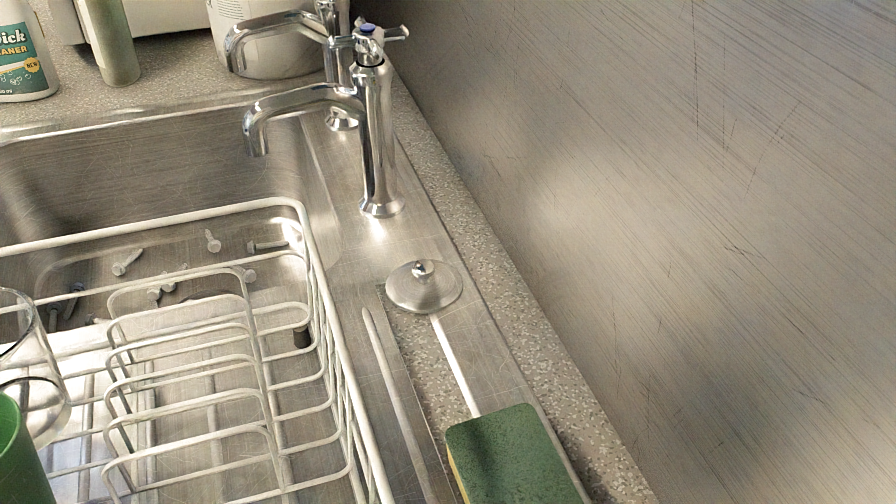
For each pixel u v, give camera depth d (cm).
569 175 54.6
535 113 58.4
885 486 30.9
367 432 41.1
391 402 59.0
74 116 93.4
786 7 30.7
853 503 32.9
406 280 67.8
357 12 118.2
